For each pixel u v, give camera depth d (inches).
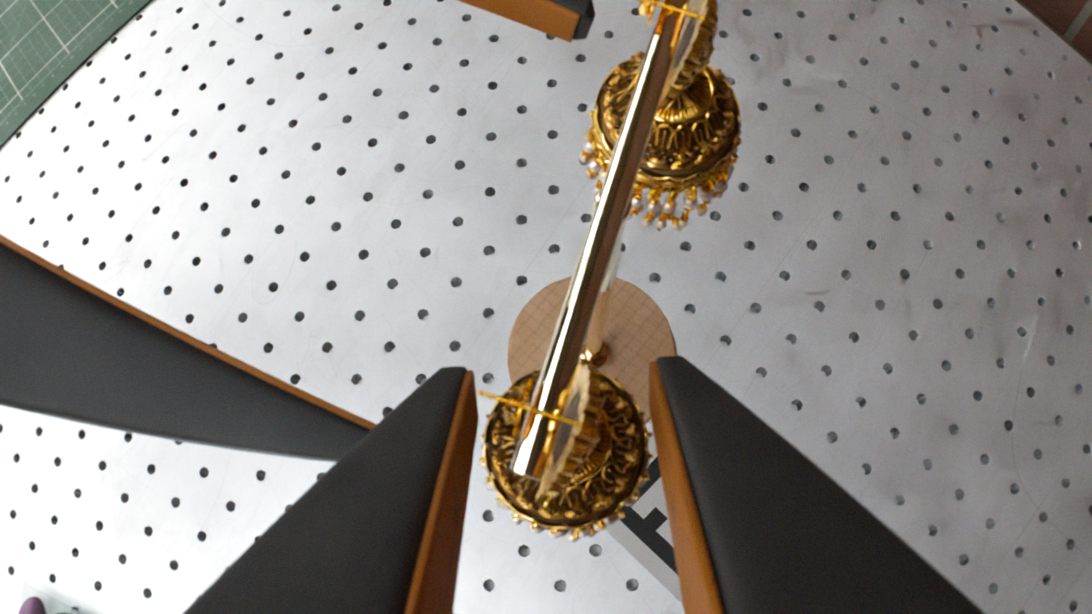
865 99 18.98
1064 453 16.12
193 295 18.20
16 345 4.63
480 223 18.39
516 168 18.76
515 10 6.13
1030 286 17.35
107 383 4.74
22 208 19.28
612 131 5.92
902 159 18.45
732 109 5.77
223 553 16.35
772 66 19.35
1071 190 18.05
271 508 16.63
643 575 15.93
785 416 16.77
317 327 17.82
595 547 16.60
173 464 16.99
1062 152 18.38
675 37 4.78
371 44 20.07
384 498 3.71
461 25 20.10
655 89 4.67
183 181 19.28
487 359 17.43
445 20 20.18
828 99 19.01
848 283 17.58
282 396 4.99
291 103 19.66
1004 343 16.97
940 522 15.88
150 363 4.83
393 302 17.91
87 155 19.63
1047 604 15.12
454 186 18.70
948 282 17.48
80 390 4.69
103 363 4.76
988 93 18.96
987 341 17.01
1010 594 15.27
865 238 17.88
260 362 17.63
